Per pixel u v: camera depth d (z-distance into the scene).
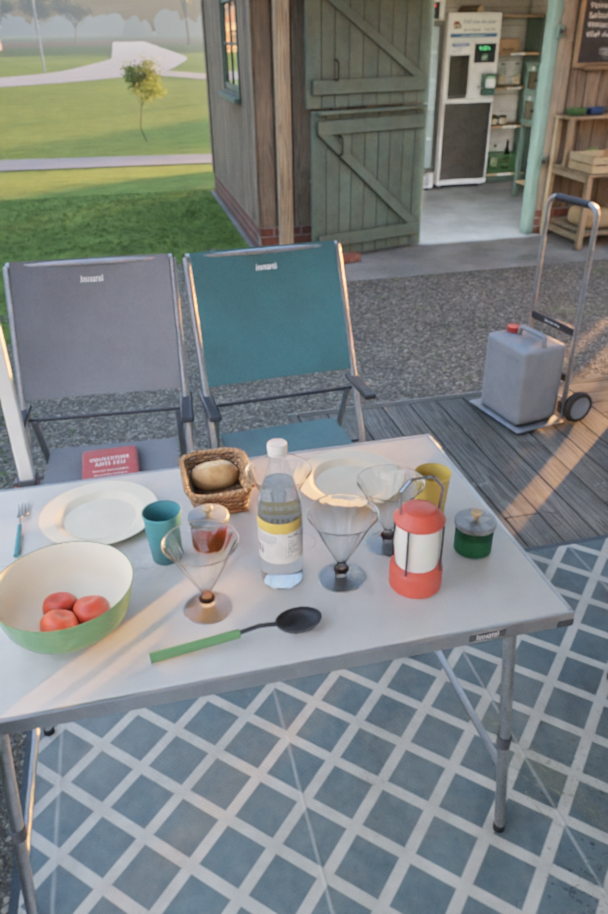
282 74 4.817
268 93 5.553
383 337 4.475
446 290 5.254
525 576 1.414
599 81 6.101
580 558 2.594
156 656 1.224
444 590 1.382
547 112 6.118
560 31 5.778
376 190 5.871
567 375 3.378
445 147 8.309
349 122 5.498
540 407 3.417
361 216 5.933
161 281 2.267
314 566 1.448
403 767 1.871
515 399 3.366
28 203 8.114
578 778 1.838
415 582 1.337
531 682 2.108
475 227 6.867
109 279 2.253
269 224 6.032
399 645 1.260
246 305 2.332
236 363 2.327
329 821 1.747
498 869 1.642
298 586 1.397
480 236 6.571
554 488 2.994
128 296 2.266
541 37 8.161
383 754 1.906
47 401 3.760
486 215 7.295
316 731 1.971
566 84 6.049
